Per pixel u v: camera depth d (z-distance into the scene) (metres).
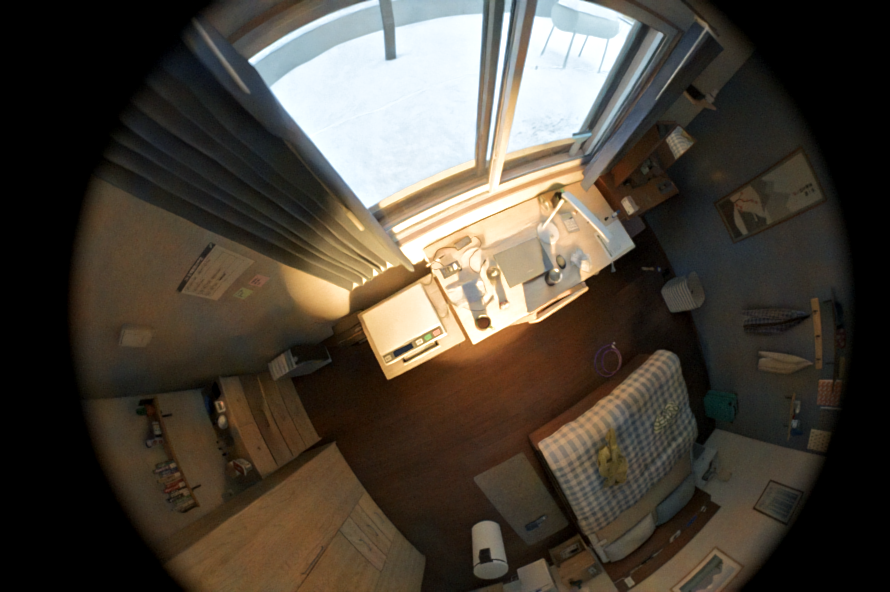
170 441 0.517
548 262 1.286
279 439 1.312
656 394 1.329
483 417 1.878
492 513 1.730
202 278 0.455
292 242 0.559
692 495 1.097
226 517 0.459
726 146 0.703
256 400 1.296
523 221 1.347
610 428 1.269
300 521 0.862
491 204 1.226
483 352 1.953
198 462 0.664
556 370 1.927
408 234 1.125
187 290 0.426
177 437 0.594
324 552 0.808
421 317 1.240
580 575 1.090
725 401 1.410
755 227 0.777
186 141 0.109
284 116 0.219
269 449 1.156
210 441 0.874
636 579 0.736
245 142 0.201
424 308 1.246
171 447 0.455
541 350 1.952
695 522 0.855
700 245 1.488
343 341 1.591
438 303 1.403
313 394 1.897
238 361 1.146
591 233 1.340
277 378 1.341
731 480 0.882
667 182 1.405
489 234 1.335
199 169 0.167
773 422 0.707
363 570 0.913
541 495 1.749
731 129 0.563
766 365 0.851
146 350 0.359
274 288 0.817
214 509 0.544
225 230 0.328
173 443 0.535
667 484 1.232
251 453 0.975
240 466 0.845
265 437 1.186
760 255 0.814
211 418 0.968
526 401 1.893
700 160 1.033
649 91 0.455
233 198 0.279
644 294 2.016
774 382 0.774
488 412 1.884
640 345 1.945
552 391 1.902
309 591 0.452
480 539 1.446
